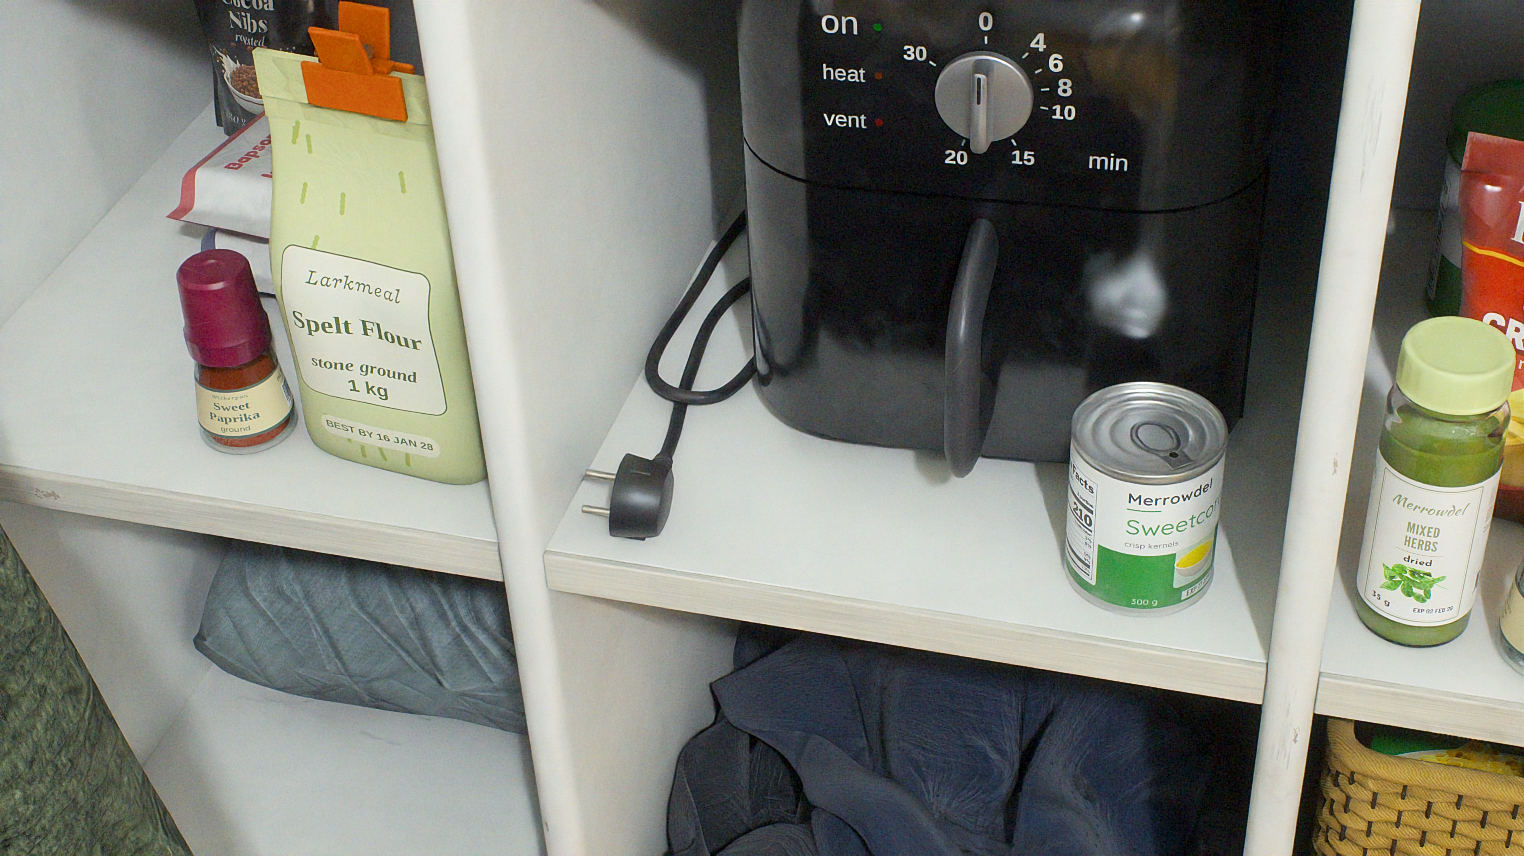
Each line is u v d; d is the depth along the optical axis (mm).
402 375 1057
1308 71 1219
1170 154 950
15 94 1209
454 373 1048
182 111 1382
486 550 1062
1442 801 1002
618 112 1074
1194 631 992
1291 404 1117
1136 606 997
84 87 1273
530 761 1433
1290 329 1167
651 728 1276
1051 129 952
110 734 866
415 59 1381
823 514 1067
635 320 1144
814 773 1283
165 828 890
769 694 1346
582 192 1039
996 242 990
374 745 1451
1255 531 1043
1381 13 766
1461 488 916
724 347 1178
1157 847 1285
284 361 1187
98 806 847
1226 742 1408
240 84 1330
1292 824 1021
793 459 1101
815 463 1098
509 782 1420
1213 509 979
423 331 1032
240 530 1102
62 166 1262
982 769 1271
